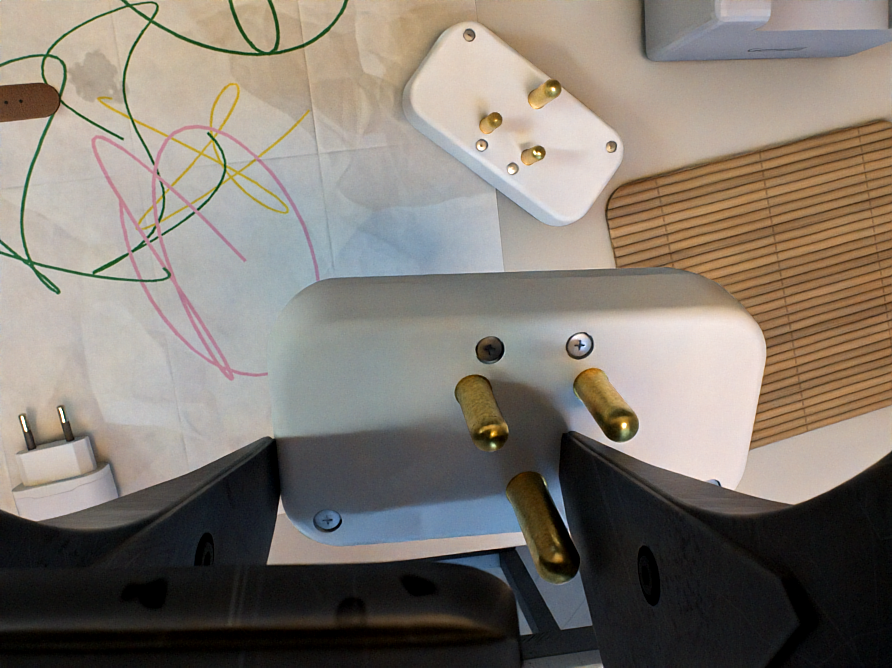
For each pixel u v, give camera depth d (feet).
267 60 1.185
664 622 0.319
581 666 1.310
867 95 1.346
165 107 1.171
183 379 1.230
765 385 1.378
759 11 1.020
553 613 4.772
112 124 1.163
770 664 0.229
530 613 3.307
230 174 1.199
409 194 1.246
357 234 1.242
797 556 0.215
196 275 1.211
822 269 1.365
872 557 0.180
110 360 1.208
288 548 1.294
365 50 1.205
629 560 0.364
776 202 1.335
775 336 1.369
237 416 1.251
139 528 0.278
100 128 1.161
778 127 1.329
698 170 1.305
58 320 1.188
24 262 1.169
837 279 1.373
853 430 1.431
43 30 1.130
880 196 1.364
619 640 0.388
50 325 1.187
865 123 1.353
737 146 1.322
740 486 1.410
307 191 1.221
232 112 1.187
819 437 1.422
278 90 1.193
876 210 1.367
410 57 1.217
